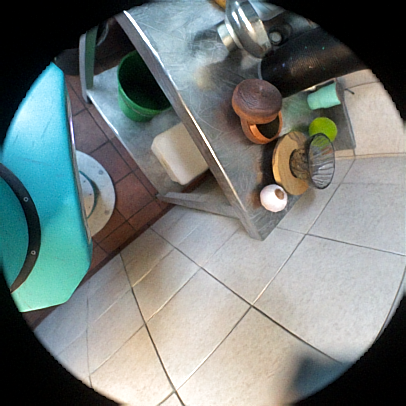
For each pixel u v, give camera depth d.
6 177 0.158
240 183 0.362
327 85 0.406
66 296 0.200
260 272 0.399
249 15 0.219
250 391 0.228
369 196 0.391
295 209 0.503
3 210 0.126
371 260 0.284
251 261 0.439
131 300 0.563
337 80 0.424
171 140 0.826
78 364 0.428
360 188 0.426
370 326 0.211
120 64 0.608
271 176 0.405
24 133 0.164
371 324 0.212
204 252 0.569
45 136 0.176
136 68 0.729
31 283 0.179
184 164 0.869
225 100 0.326
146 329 0.431
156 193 1.128
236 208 0.397
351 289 0.269
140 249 0.853
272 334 0.283
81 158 0.885
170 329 0.397
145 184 1.110
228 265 0.469
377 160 0.466
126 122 0.840
